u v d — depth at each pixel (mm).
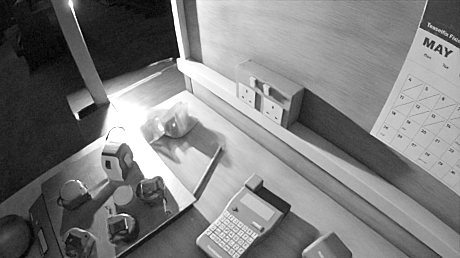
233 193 546
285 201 495
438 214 305
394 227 405
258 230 435
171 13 4073
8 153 1772
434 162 281
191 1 538
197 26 578
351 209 489
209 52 602
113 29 3738
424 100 257
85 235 396
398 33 244
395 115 305
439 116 248
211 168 598
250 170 590
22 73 2945
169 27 3554
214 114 739
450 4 171
